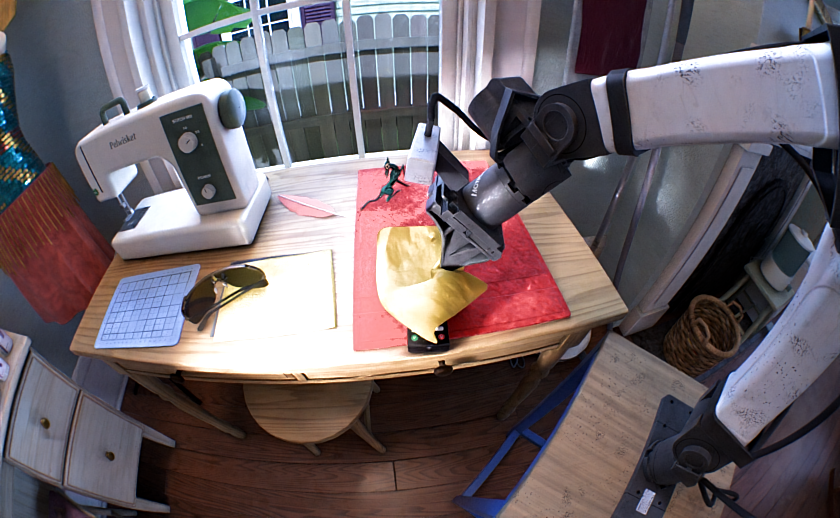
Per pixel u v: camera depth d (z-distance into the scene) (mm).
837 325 55
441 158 285
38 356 283
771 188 670
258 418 519
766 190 671
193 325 377
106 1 294
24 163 259
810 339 75
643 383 329
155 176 671
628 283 1051
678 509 184
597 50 497
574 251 493
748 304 1080
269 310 406
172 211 489
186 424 818
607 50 498
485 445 860
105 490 312
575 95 190
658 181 840
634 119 162
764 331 985
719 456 137
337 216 566
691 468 159
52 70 320
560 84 713
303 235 527
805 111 58
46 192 329
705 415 162
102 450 382
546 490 248
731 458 120
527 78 676
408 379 1050
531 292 428
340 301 424
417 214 561
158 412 821
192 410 600
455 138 839
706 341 776
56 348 525
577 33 478
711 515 156
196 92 336
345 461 815
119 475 397
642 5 420
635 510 199
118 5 305
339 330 389
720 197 624
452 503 716
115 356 310
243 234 479
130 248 443
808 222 843
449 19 623
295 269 466
